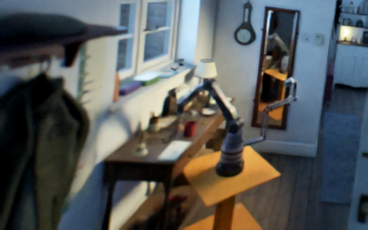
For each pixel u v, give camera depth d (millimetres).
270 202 2884
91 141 1883
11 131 1350
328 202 2975
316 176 3352
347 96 6044
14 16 1239
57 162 1559
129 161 1993
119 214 2297
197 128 2472
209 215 2661
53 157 1531
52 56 1418
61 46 1540
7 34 1093
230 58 3574
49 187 1536
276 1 3516
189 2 3028
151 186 2667
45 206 1528
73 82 1682
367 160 1529
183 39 3066
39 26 1238
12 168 1340
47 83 1403
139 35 2482
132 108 2213
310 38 3574
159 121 2374
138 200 2508
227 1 3501
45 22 1248
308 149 3699
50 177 1533
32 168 1451
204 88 2251
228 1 3502
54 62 1540
